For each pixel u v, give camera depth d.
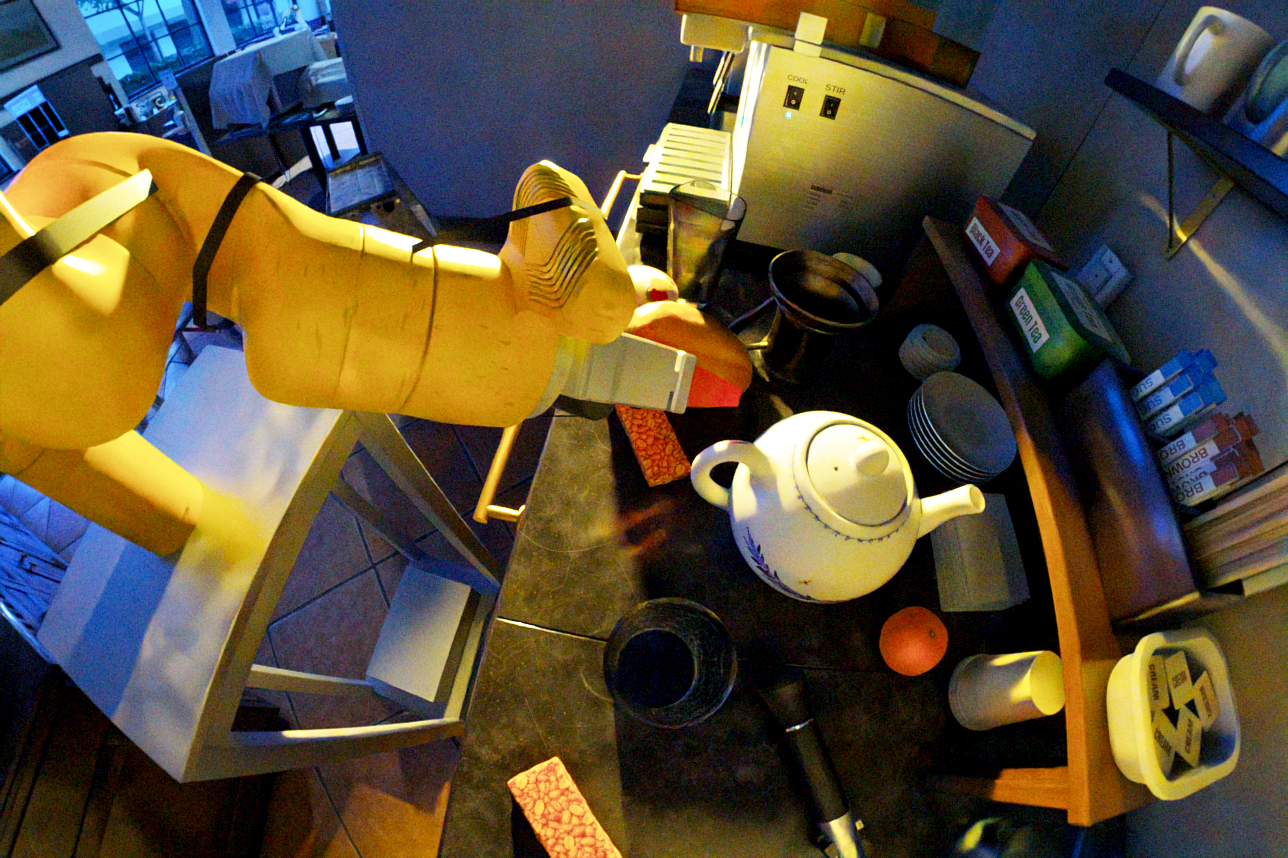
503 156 1.724
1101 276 0.408
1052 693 0.234
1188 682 0.139
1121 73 0.217
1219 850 0.128
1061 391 0.298
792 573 0.291
